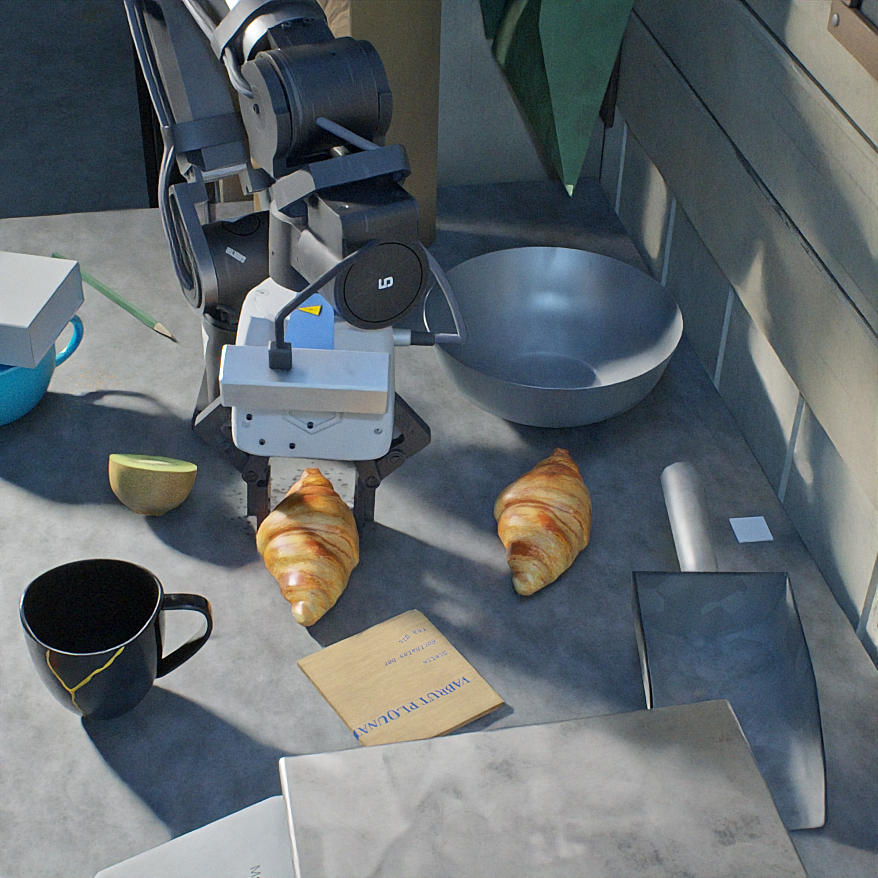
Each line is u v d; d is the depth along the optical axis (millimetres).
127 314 1227
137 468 997
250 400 812
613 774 733
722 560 1010
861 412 903
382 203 822
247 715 894
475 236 1338
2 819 830
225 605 966
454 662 925
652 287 1158
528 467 1083
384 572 993
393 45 1142
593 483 1071
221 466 1076
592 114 1043
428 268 849
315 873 684
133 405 1131
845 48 836
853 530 977
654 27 1201
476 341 1179
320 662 923
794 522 1071
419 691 906
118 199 3195
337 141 852
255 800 845
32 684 909
